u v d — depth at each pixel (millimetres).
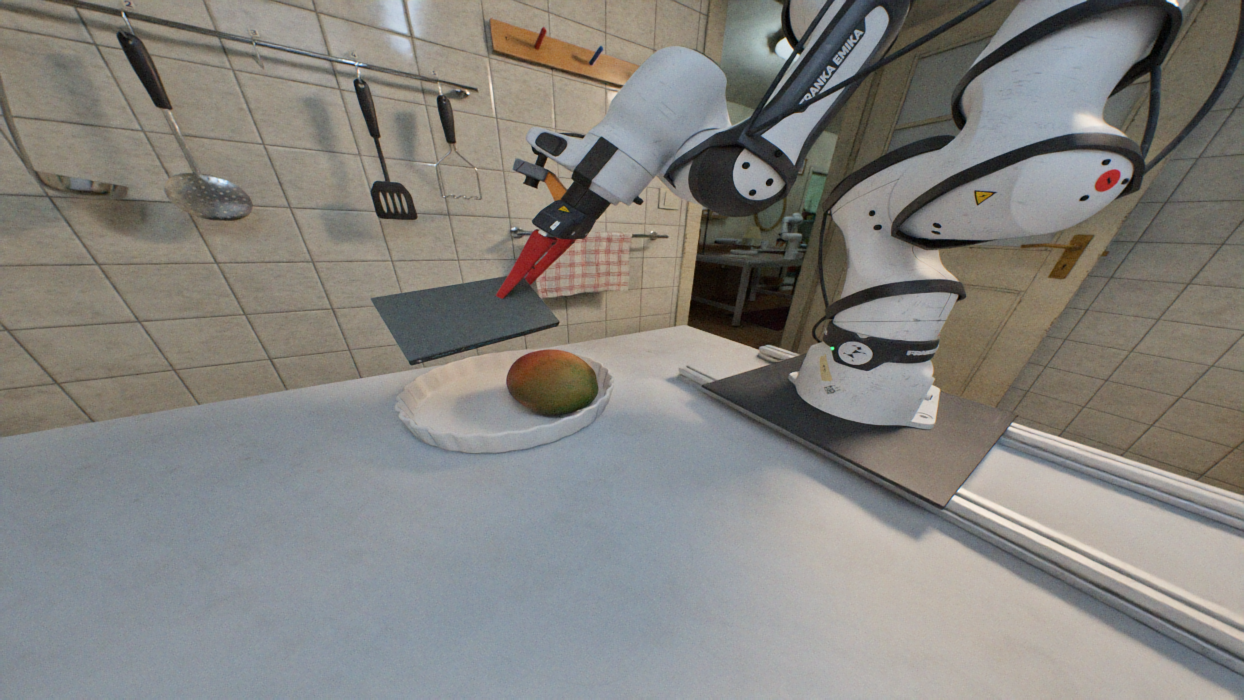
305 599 230
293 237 764
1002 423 431
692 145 345
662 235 1172
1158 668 210
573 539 282
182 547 263
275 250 759
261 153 688
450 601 232
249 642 206
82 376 696
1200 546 297
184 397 788
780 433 443
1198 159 985
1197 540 303
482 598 235
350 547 268
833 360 434
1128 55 265
